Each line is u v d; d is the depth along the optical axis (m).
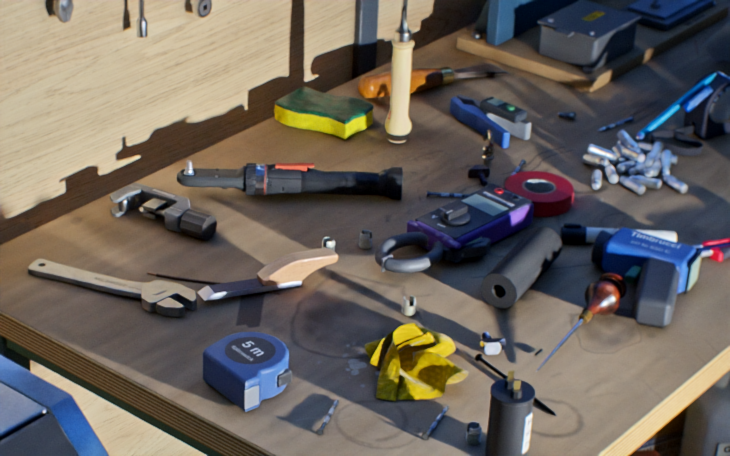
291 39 2.173
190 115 2.073
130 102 1.981
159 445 2.276
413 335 1.612
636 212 1.913
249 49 2.115
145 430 2.239
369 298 1.742
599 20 2.242
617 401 1.585
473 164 2.013
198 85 2.064
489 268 1.799
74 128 1.924
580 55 2.216
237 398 1.560
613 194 1.950
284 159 2.019
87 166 1.964
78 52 1.884
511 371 1.468
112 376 1.623
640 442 1.572
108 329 1.685
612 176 1.968
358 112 2.076
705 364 1.641
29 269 1.773
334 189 1.922
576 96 2.189
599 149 1.985
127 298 1.737
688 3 2.389
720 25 2.412
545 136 2.083
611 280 1.716
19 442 1.422
